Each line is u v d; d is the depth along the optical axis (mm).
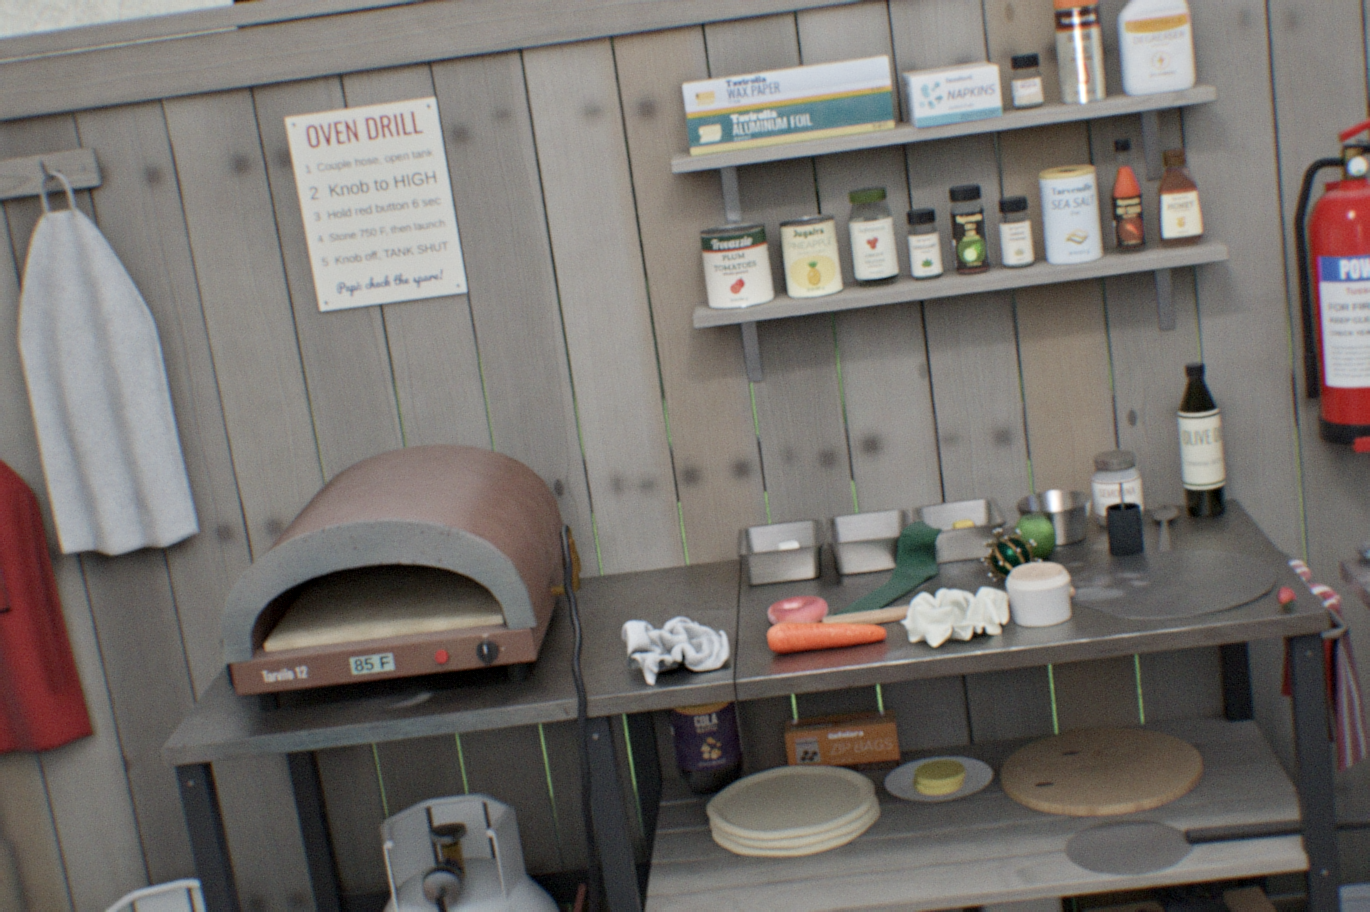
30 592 3439
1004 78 3217
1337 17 3177
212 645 3488
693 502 3399
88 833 3578
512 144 3267
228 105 3268
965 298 3302
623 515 3408
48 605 3448
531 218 3295
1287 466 3350
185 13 3205
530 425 3376
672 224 3290
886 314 3311
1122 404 3333
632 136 3259
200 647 3489
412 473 3133
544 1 3193
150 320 3309
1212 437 3209
